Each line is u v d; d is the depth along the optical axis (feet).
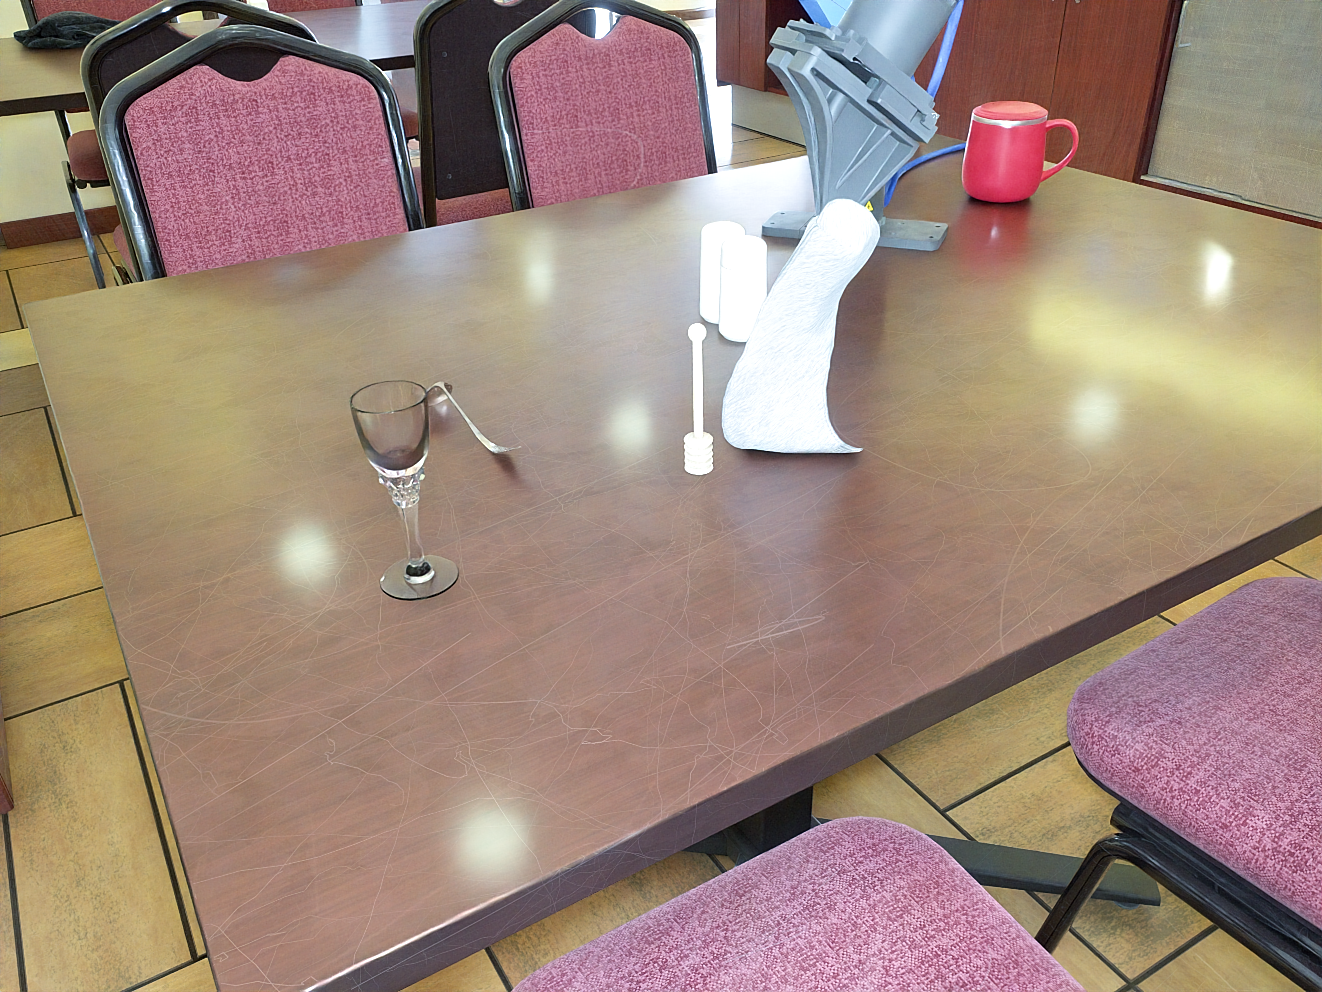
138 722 5.557
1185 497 2.412
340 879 1.588
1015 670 2.007
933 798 4.947
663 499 2.476
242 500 2.532
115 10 10.444
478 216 8.026
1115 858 3.112
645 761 1.771
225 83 4.790
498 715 1.876
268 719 1.887
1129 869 4.430
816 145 2.324
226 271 3.936
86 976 4.308
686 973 2.461
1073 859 4.463
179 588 2.235
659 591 2.172
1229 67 9.874
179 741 1.848
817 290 2.409
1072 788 4.975
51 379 3.159
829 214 2.343
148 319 3.548
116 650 6.069
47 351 3.340
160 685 1.975
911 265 3.764
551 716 1.870
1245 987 4.111
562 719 1.862
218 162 4.829
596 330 3.353
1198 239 3.892
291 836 1.661
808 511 2.412
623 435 2.751
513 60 5.461
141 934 4.465
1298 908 2.766
